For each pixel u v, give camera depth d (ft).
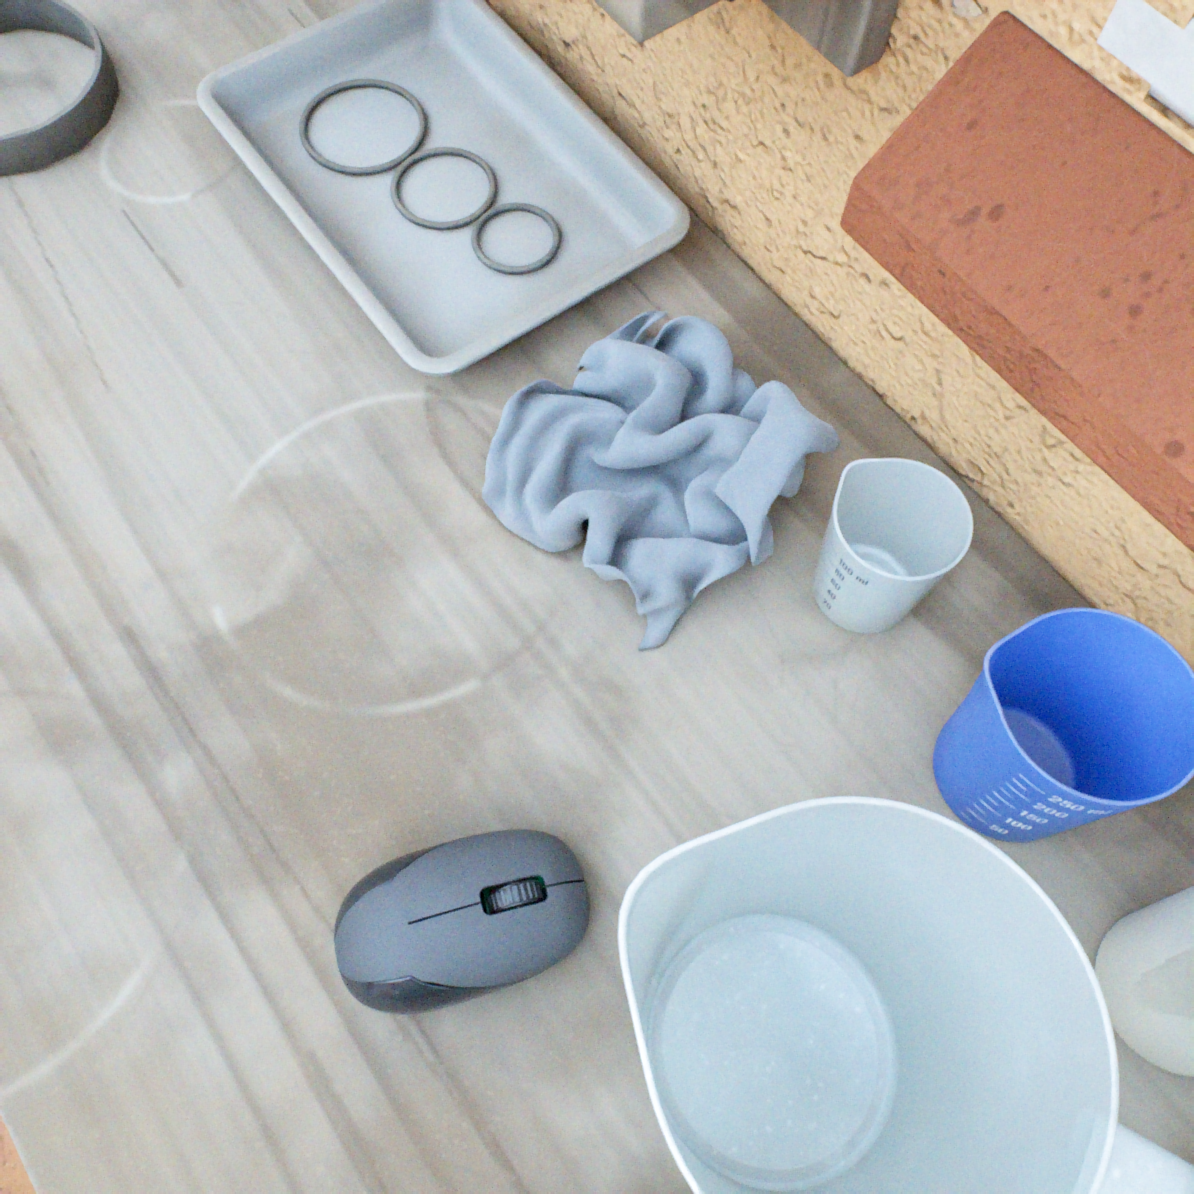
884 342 1.688
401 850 1.437
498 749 1.496
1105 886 1.430
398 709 1.519
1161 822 1.466
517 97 1.973
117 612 1.576
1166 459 1.109
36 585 1.592
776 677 1.546
